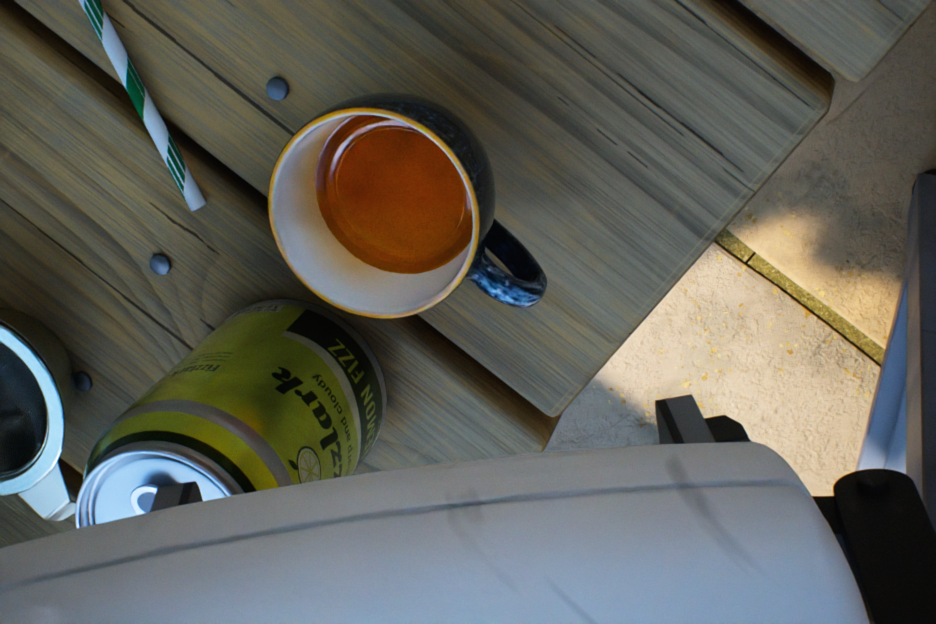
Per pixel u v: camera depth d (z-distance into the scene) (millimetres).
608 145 477
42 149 531
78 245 541
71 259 544
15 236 546
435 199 469
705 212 477
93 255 541
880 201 1209
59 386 540
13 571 88
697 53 459
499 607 80
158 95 511
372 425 504
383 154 468
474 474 89
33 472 542
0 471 553
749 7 1181
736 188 471
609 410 1336
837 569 81
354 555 82
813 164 1212
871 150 1196
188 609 81
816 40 449
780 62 456
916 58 1162
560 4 465
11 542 599
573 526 83
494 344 512
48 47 521
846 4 443
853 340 1260
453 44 478
